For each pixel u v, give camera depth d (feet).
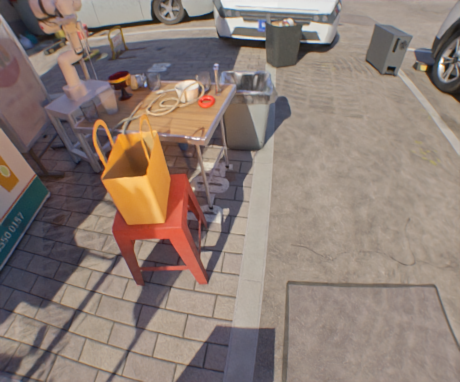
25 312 3.475
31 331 3.285
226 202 4.859
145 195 2.478
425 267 3.724
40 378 2.884
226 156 5.202
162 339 3.294
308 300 3.582
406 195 4.776
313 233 4.336
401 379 2.730
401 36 7.471
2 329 3.298
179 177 3.320
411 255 3.899
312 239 4.261
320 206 4.705
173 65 9.418
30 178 4.464
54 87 9.264
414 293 3.458
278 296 3.660
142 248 4.274
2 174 3.807
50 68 11.089
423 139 6.019
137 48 11.393
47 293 3.703
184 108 3.747
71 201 5.029
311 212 4.626
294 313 3.471
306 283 3.758
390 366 2.840
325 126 6.359
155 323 3.446
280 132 6.213
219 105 3.749
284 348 3.154
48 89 9.209
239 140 5.591
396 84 8.232
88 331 3.331
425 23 15.494
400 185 4.962
